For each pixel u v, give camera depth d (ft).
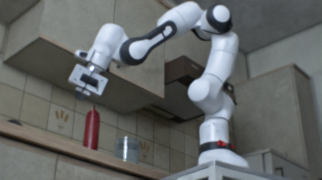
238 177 4.268
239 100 11.379
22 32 6.319
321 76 11.076
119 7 7.411
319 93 10.944
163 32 5.103
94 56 4.965
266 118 10.586
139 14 7.797
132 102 7.700
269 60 12.491
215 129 5.053
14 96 6.438
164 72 7.850
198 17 5.517
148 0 8.163
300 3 10.953
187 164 9.174
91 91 5.001
